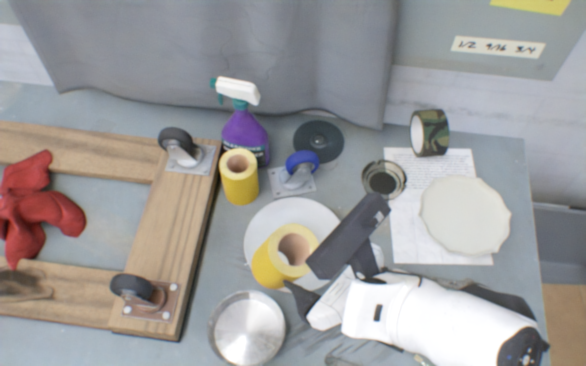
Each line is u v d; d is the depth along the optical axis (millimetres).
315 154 1146
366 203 622
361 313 589
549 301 1509
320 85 1139
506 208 1157
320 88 1148
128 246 1126
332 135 1274
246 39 1018
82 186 1202
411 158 1247
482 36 1008
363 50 977
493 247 1120
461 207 1171
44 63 1152
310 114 1314
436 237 1132
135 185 1204
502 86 1139
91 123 1295
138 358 1006
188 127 1291
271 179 1210
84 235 1138
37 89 1350
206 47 1037
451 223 1150
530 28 977
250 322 1031
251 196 1161
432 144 1170
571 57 1044
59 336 1026
